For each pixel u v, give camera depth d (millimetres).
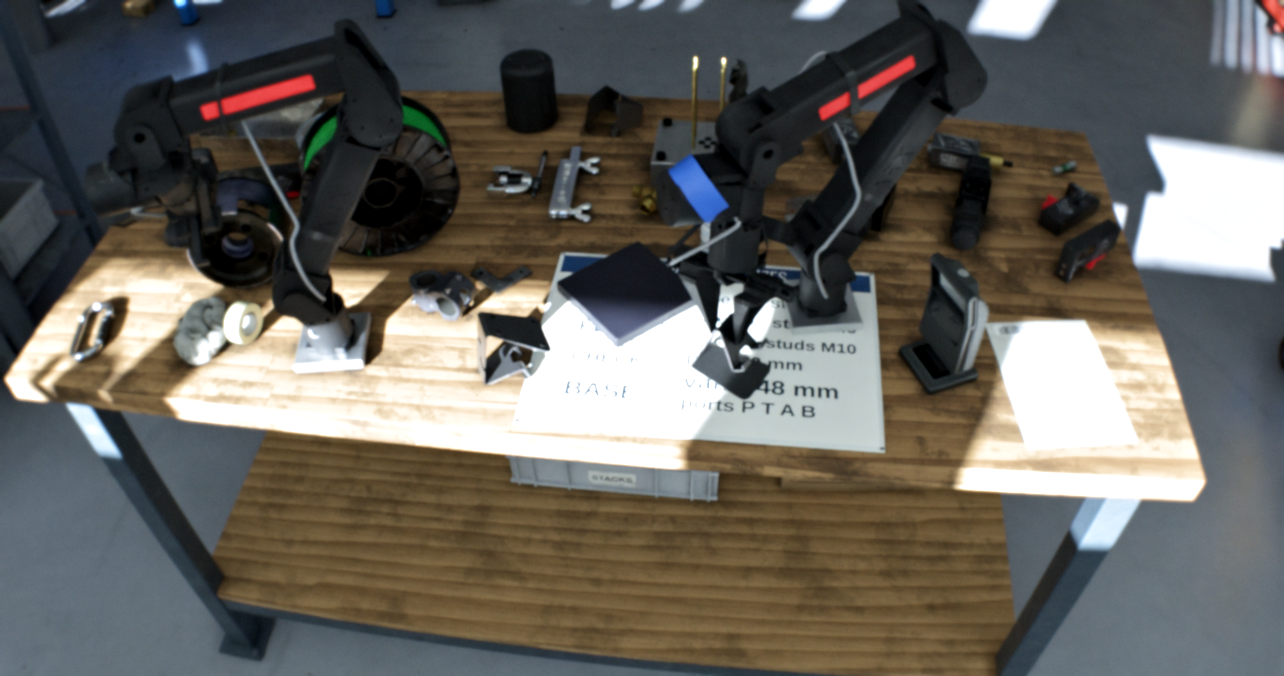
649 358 1199
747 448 1101
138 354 1221
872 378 1169
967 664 1564
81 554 1974
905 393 1154
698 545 1754
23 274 2434
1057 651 1795
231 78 912
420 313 1265
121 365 1207
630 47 3492
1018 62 3433
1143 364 1178
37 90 2296
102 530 2022
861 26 3610
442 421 1135
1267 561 1903
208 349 1196
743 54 3444
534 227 1386
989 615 1629
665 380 1173
